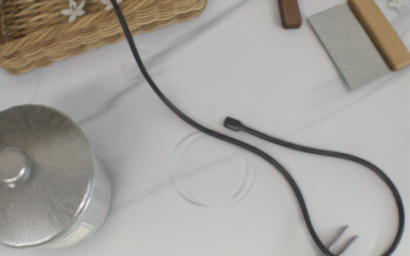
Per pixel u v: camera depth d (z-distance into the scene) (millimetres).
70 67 531
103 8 560
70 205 357
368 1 541
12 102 516
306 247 455
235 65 530
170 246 458
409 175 480
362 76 517
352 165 486
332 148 493
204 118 507
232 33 545
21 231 349
